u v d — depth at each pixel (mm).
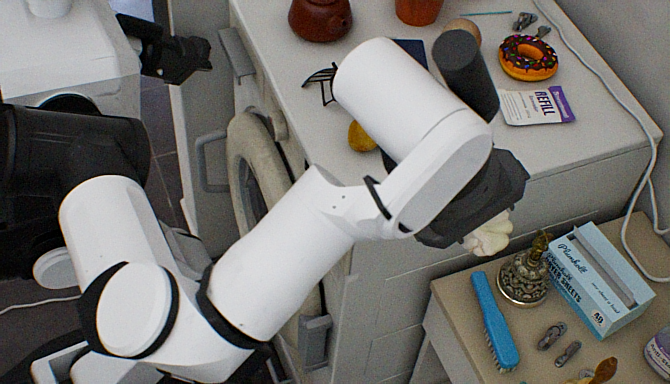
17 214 1021
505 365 1177
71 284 1221
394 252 1223
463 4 1430
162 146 2474
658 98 1313
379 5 1411
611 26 1379
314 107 1249
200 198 2008
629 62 1360
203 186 1734
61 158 781
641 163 1320
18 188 772
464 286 1294
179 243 1460
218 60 1670
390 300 1345
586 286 1234
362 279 1251
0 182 777
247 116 1502
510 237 1340
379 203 561
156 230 736
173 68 1509
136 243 693
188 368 614
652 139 1254
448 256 1305
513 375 1202
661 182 1365
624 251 1356
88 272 688
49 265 1161
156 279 603
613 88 1325
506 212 824
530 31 1398
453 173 575
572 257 1266
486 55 1350
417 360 1548
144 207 754
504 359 1178
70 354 1682
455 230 750
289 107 1245
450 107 566
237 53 1438
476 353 1221
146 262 620
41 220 1115
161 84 2635
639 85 1352
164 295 596
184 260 1424
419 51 1278
